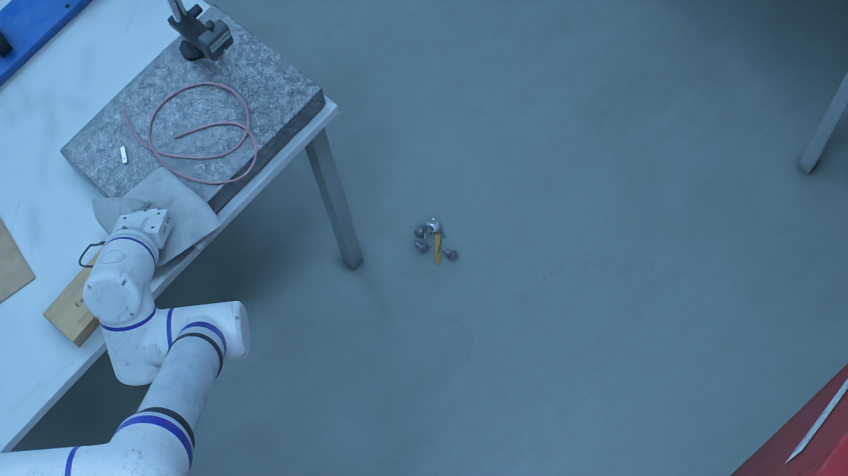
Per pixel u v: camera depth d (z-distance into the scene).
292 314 3.092
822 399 1.729
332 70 3.375
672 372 2.980
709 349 2.998
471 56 3.370
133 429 1.433
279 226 3.192
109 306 1.838
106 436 2.983
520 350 3.024
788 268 3.073
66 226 2.231
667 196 3.171
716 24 3.377
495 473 2.902
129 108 2.240
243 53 2.274
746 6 3.397
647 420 2.935
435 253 3.136
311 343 3.058
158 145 2.204
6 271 2.196
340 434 2.960
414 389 2.997
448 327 3.057
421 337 3.050
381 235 3.167
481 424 2.953
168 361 1.711
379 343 3.049
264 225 3.195
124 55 2.376
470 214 3.178
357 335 3.061
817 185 3.162
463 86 3.333
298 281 3.127
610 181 3.196
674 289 3.067
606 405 2.956
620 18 3.398
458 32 3.404
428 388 2.996
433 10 3.438
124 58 2.374
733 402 2.940
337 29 3.429
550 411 2.957
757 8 3.393
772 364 2.973
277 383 3.020
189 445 1.483
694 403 2.945
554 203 3.179
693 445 2.903
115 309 1.840
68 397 3.029
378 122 3.301
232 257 3.163
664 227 3.136
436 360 3.024
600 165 3.216
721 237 3.117
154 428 1.441
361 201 3.209
